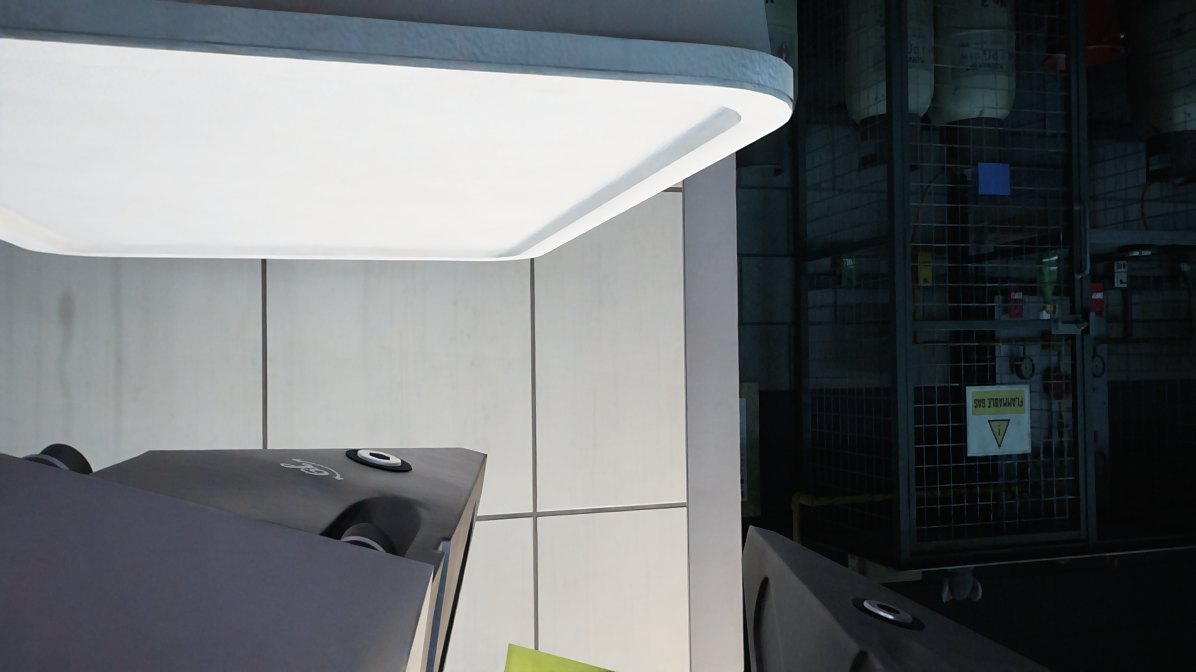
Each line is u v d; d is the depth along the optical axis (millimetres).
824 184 3573
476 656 702
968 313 3685
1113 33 3375
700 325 776
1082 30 3137
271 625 66
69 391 629
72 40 209
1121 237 3229
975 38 3236
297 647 65
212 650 63
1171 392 4023
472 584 703
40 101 277
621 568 736
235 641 64
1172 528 3440
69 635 61
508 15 242
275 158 356
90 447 632
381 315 688
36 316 624
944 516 3642
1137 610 3948
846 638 95
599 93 254
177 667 61
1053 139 3878
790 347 3519
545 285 723
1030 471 3528
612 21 249
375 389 685
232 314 659
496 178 402
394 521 97
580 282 732
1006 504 3555
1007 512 3555
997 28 3233
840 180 3593
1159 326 4012
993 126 3280
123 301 639
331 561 73
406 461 120
